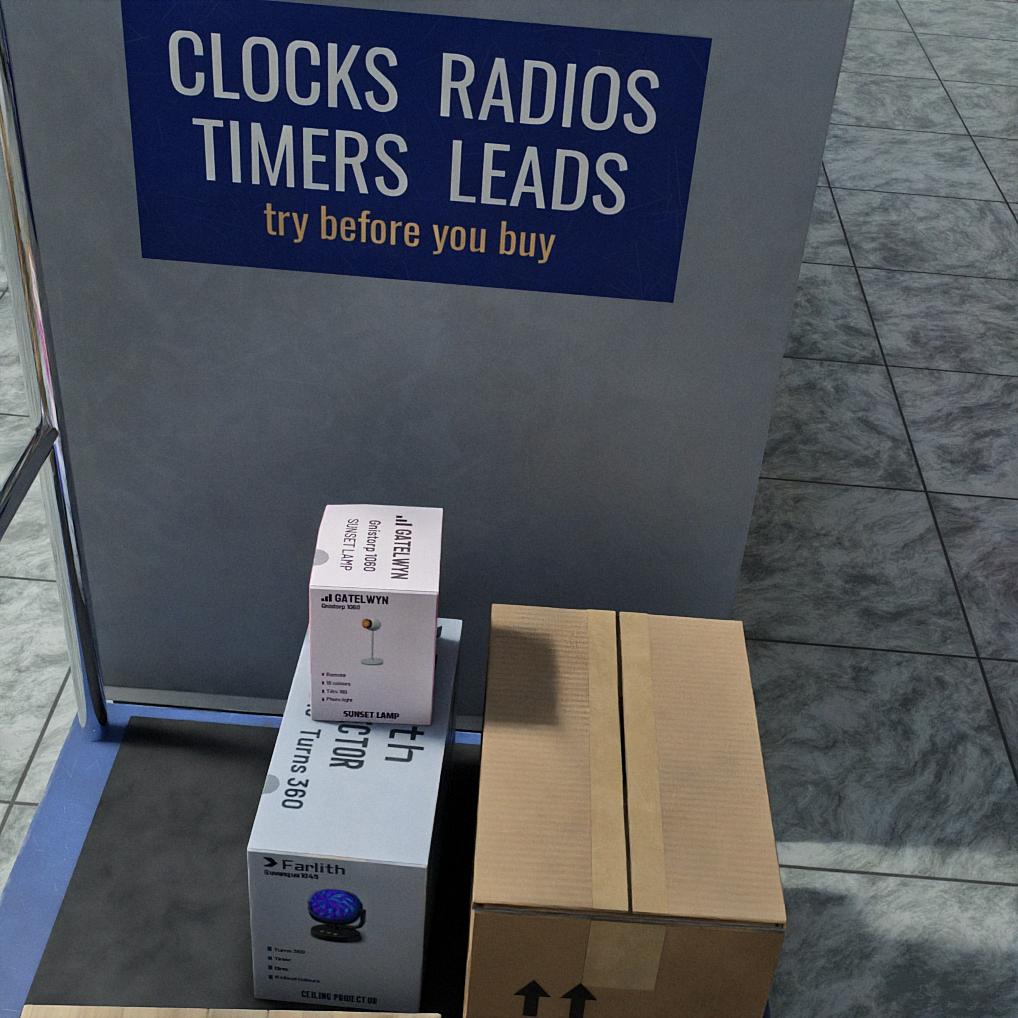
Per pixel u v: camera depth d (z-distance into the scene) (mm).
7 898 1132
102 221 1097
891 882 1424
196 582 1291
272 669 1346
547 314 1125
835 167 2881
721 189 1061
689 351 1138
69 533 1146
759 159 1047
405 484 1222
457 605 1293
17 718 1518
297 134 1050
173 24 1009
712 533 1237
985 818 1501
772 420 2099
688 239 1085
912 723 1608
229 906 1137
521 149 1050
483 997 987
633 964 963
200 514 1248
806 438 2066
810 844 1456
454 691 1157
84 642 1209
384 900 1002
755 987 974
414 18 999
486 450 1199
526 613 1167
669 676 1119
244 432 1199
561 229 1084
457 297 1120
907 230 2663
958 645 1722
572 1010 992
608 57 1009
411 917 1010
